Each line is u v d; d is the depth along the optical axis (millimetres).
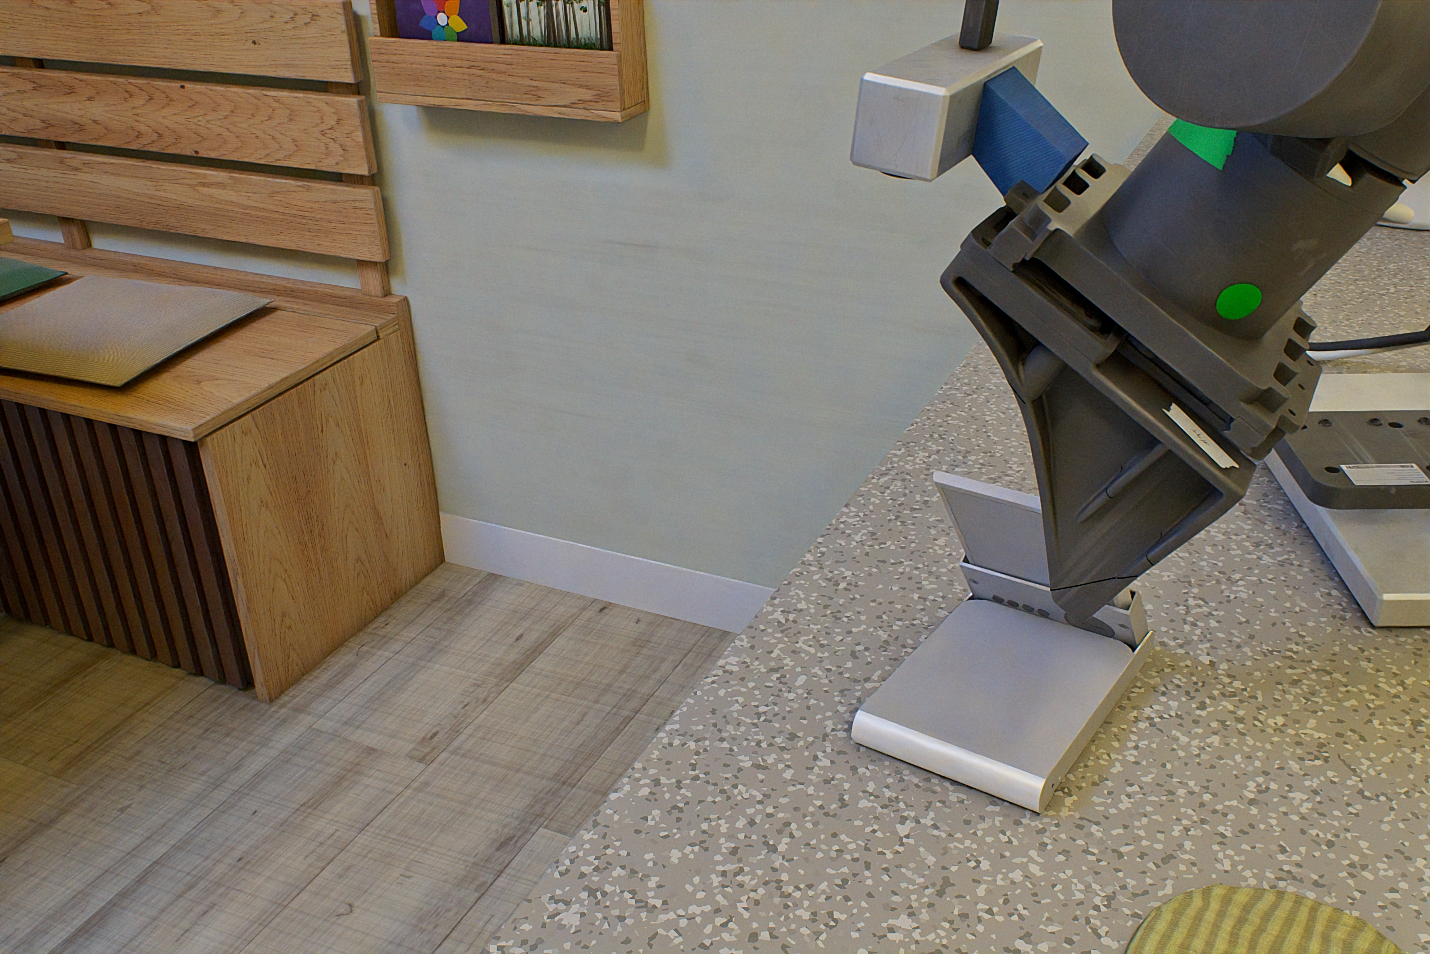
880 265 1729
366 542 2115
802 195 1734
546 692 1982
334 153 1980
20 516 2048
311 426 1956
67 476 1951
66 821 1776
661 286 1888
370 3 1818
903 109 361
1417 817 416
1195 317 365
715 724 467
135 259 2299
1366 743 446
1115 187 404
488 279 2017
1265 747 446
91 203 2254
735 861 410
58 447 1930
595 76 1703
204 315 2013
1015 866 404
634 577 2138
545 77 1735
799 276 1786
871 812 426
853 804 430
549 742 1881
